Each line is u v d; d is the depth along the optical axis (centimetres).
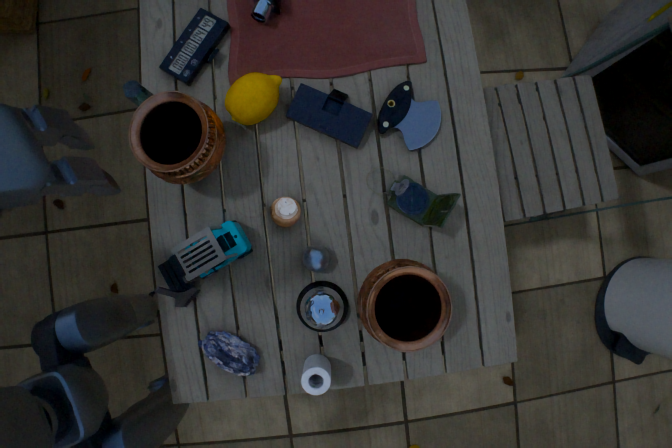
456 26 69.4
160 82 67.2
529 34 145.2
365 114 65.8
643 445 138.9
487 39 144.4
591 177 95.4
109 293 135.4
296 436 135.3
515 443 137.5
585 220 142.3
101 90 138.8
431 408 137.3
